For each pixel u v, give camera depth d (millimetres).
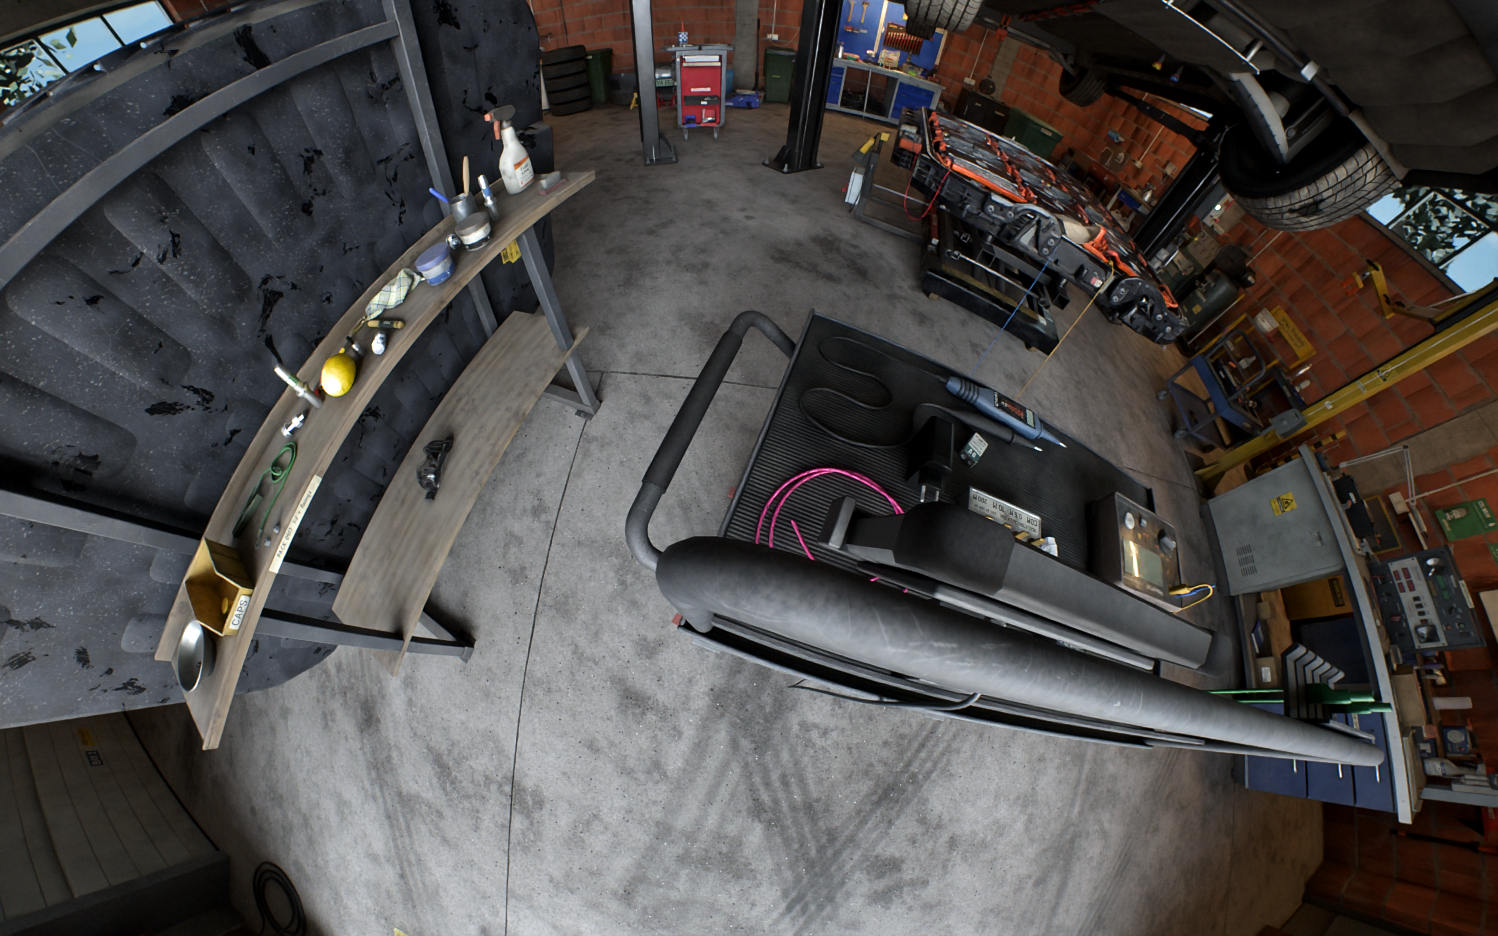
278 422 463
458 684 1040
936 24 636
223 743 670
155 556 234
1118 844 682
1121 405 1697
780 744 1029
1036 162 1376
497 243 655
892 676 263
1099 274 842
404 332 553
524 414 1042
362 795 777
